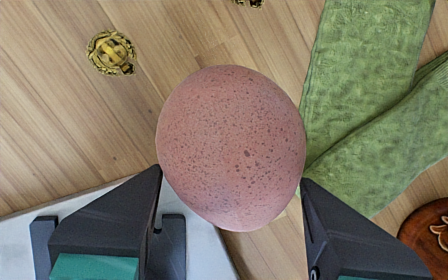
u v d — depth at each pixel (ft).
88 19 1.032
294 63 1.082
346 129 1.077
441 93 1.075
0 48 1.051
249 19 1.042
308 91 1.071
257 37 1.057
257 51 1.068
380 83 1.053
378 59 1.042
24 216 1.143
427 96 1.068
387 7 1.002
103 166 1.162
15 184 1.172
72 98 1.096
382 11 1.005
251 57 1.073
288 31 1.055
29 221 1.149
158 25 1.041
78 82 1.082
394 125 1.053
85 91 1.091
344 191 1.090
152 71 1.078
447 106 1.087
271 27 1.050
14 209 1.197
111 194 0.478
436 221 1.160
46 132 1.125
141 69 1.075
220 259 1.209
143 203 0.465
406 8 1.005
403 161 1.093
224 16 1.038
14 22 1.031
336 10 1.001
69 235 0.395
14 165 1.153
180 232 1.142
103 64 1.064
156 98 1.102
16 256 1.183
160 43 1.055
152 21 1.037
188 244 1.189
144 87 1.091
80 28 1.039
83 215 0.430
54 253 0.394
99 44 1.034
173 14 1.033
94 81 1.083
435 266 1.103
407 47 1.034
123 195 0.478
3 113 1.105
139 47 1.057
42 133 1.125
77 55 1.060
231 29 1.049
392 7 1.003
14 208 1.196
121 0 1.020
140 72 1.078
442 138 1.115
